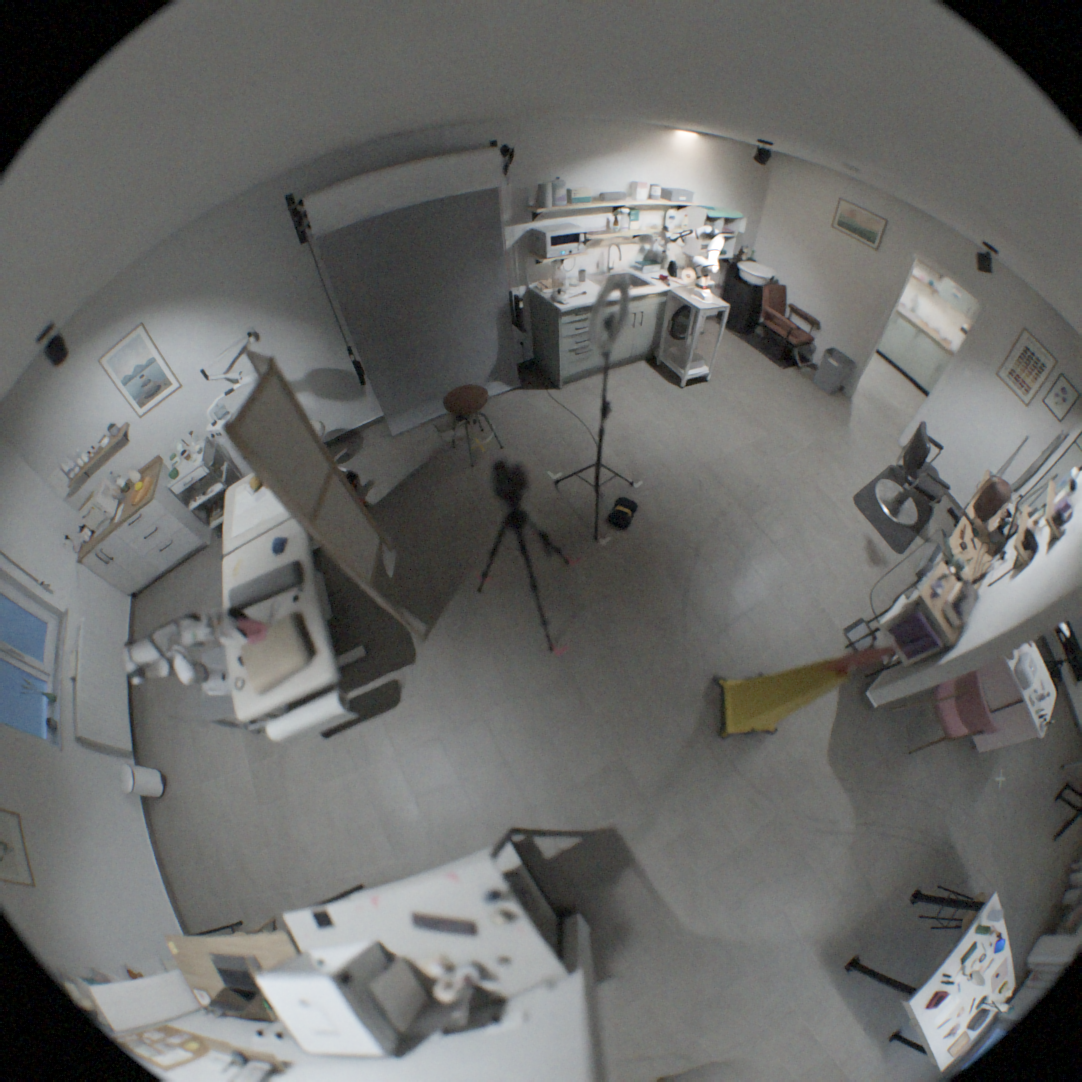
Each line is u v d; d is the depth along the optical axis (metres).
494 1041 0.541
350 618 2.485
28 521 1.176
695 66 0.238
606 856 1.713
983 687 1.561
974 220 0.461
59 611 1.429
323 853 1.649
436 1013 0.663
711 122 1.080
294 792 1.841
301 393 2.827
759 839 1.678
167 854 1.363
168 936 0.614
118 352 1.451
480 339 3.131
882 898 1.257
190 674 1.372
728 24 0.092
